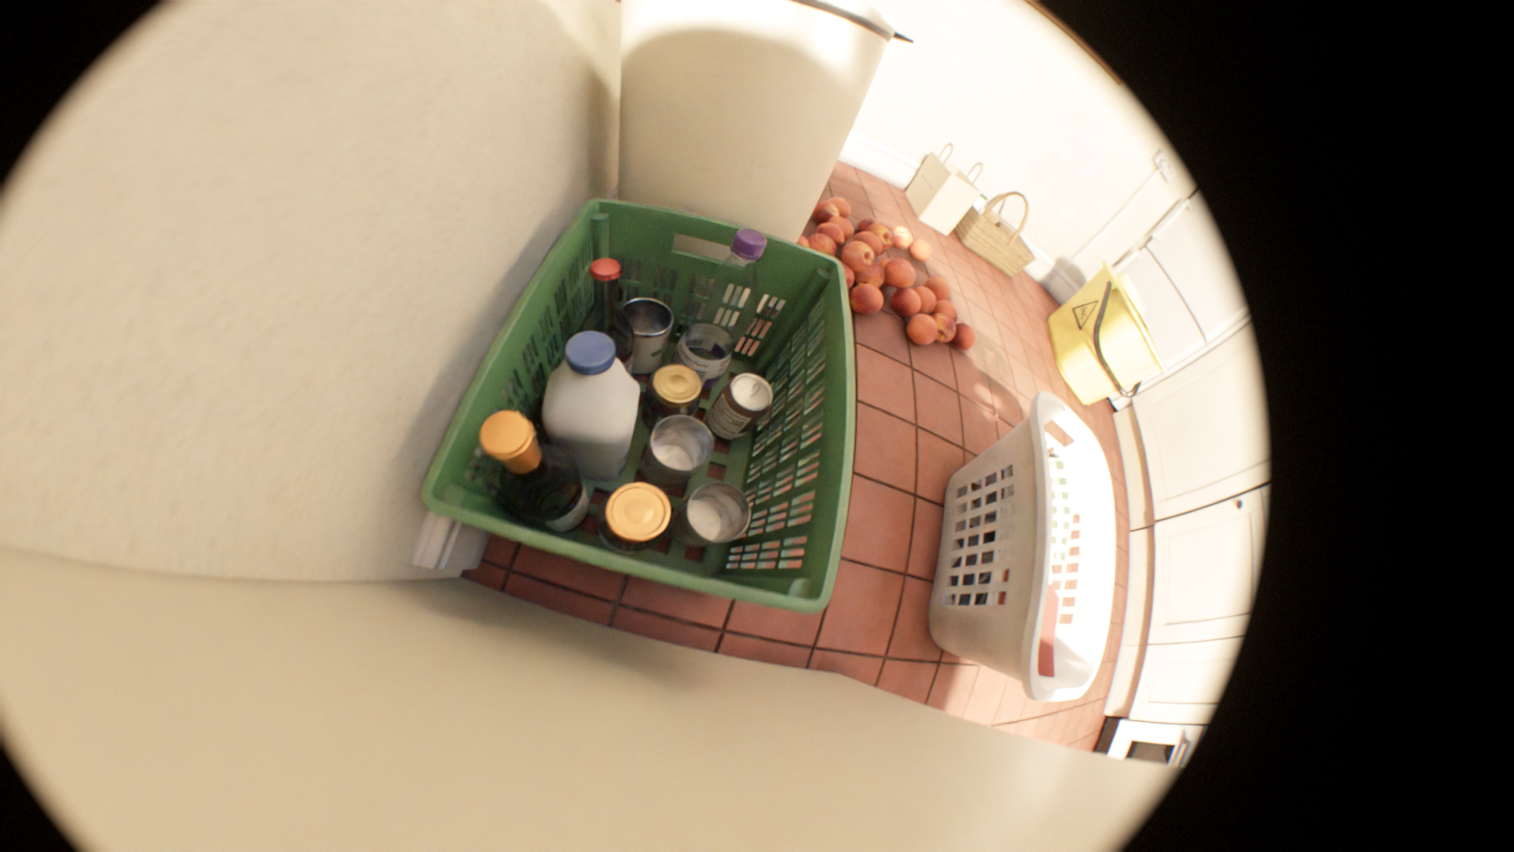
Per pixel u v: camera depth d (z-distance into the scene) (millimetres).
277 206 94
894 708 235
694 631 459
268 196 86
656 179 335
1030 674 178
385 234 168
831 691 302
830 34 95
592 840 63
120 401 59
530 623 346
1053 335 638
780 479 369
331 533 215
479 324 324
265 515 154
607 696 197
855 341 603
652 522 334
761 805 88
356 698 99
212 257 78
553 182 324
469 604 336
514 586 481
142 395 69
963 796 61
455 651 195
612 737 140
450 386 318
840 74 137
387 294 196
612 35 219
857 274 620
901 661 422
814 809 82
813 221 730
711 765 123
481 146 195
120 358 54
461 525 394
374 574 279
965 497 437
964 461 525
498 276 318
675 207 359
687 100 216
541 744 117
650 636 459
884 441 537
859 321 618
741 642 451
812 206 340
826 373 313
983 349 611
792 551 488
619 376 323
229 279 91
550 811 74
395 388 243
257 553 151
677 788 100
